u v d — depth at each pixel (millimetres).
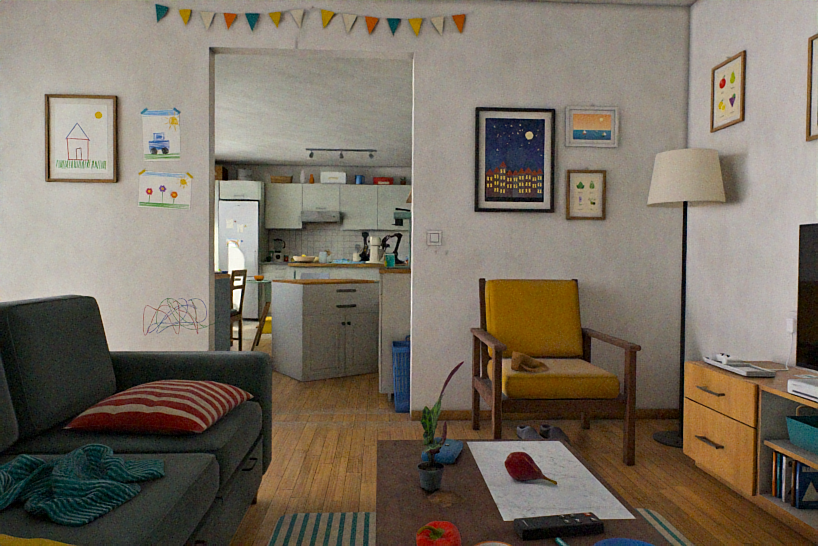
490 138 3360
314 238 9339
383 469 1424
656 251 3439
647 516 2120
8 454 1547
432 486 1286
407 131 6801
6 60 3214
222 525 1571
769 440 2145
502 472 1408
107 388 1972
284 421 3336
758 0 2797
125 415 1645
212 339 3387
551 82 3381
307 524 2034
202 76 3273
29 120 3228
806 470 2026
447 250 3372
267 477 2481
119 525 1107
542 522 1096
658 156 3001
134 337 3288
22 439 1624
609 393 2654
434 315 3377
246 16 3263
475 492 1287
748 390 2194
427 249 3365
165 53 3259
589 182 3399
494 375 2615
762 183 2758
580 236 3412
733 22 2994
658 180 2965
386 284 3787
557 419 3419
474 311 3389
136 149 3263
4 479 1193
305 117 6168
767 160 2723
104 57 3242
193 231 3291
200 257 3297
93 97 3227
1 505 1154
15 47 3215
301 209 8978
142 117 3259
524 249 3396
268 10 3284
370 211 9036
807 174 2468
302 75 4754
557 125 3389
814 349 2131
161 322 3294
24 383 1566
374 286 4780
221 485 1593
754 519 2116
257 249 8658
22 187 3235
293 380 4460
